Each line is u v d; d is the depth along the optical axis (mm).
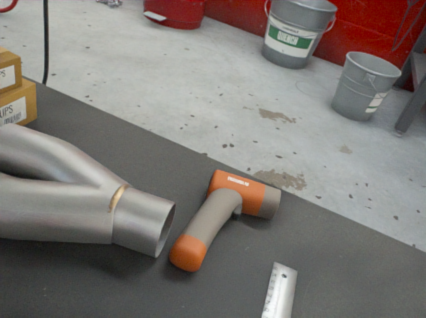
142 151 586
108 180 424
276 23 1581
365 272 493
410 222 980
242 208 513
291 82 1547
